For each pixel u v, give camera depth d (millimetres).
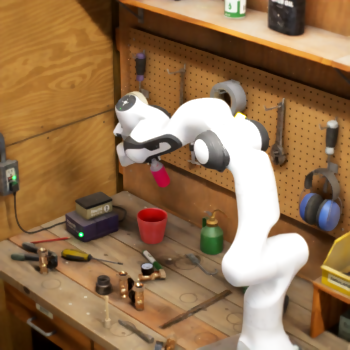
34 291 3096
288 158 3013
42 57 3320
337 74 2792
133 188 3693
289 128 2970
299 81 2910
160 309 3006
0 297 3367
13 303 3266
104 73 3550
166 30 3277
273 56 2956
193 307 3012
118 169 3765
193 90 3238
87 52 3458
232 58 3088
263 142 2618
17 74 3268
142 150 2853
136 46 3384
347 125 2796
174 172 3482
